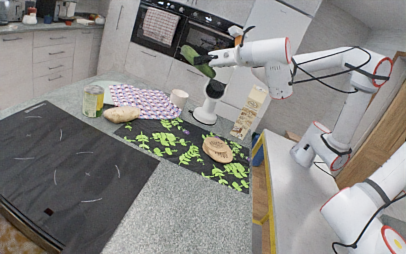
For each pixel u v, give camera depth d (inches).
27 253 11.86
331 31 83.93
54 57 64.80
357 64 23.29
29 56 53.01
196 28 75.68
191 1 71.48
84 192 15.71
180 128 32.00
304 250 18.55
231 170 27.34
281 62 20.30
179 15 74.67
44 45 57.50
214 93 35.75
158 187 20.12
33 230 12.47
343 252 19.48
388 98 63.47
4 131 16.27
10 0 44.84
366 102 24.10
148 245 14.24
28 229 11.67
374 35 75.16
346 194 17.14
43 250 12.88
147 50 83.39
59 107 24.19
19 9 47.23
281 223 21.36
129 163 21.19
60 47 65.63
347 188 17.80
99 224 13.88
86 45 80.28
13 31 42.24
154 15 74.16
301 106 102.99
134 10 76.83
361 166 77.09
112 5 77.38
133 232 14.72
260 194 78.28
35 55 55.41
